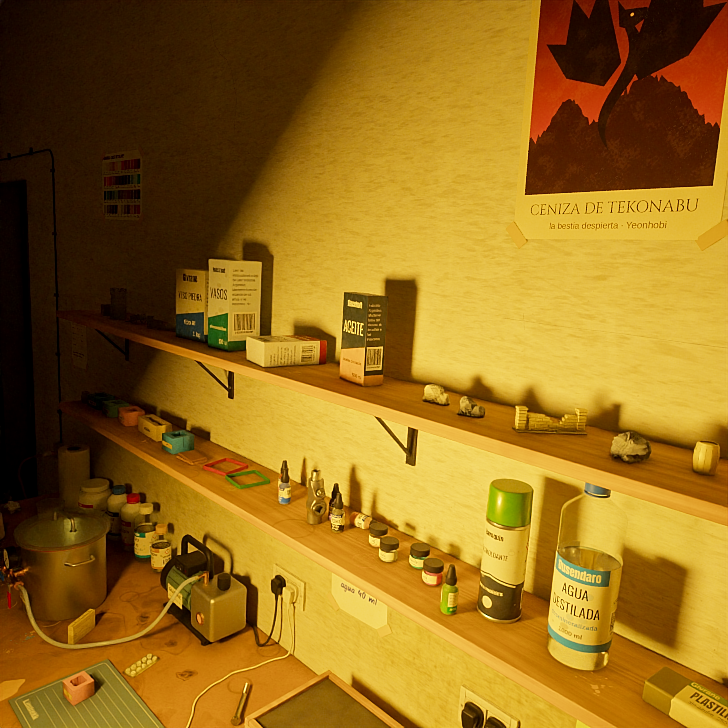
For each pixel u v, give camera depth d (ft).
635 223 2.761
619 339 2.865
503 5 3.149
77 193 7.310
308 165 4.321
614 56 2.766
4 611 5.267
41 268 8.418
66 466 7.162
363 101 3.897
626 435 2.474
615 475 2.293
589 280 2.944
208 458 5.102
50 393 8.573
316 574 4.635
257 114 4.691
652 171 2.697
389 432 3.646
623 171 2.783
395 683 4.122
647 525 2.843
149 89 5.858
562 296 3.049
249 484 4.532
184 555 5.349
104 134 6.647
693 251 2.611
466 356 3.491
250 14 4.652
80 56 6.927
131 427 5.828
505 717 3.469
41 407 8.900
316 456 4.521
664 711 2.453
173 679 4.564
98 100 6.685
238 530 5.369
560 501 3.148
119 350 6.592
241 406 5.176
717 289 2.558
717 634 2.667
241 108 4.831
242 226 4.952
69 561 5.107
